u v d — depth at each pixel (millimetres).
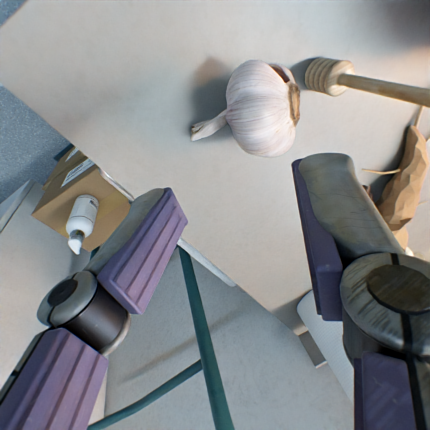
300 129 186
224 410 309
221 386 333
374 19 151
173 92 145
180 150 169
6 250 656
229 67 145
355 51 160
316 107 178
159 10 120
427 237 367
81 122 141
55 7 110
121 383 651
